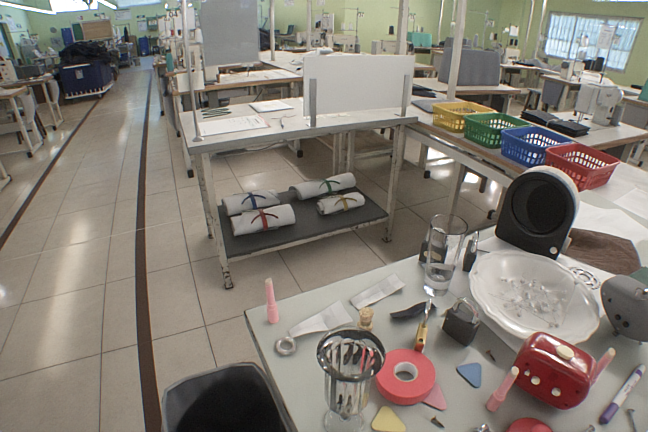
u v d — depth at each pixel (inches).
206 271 70.64
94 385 44.73
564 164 42.57
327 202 75.77
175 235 81.46
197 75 46.97
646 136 76.55
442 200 100.46
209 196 55.70
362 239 82.56
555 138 53.01
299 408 15.72
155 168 116.47
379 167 119.89
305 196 80.00
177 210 91.74
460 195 103.59
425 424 14.98
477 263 23.49
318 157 126.36
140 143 140.17
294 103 72.10
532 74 215.86
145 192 100.57
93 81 223.90
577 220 31.74
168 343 53.77
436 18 318.54
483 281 22.19
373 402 16.11
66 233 79.63
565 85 162.44
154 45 598.89
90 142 143.79
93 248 74.93
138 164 119.79
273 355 18.48
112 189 102.07
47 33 494.49
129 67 415.32
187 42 43.56
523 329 18.25
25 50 430.14
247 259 74.77
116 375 46.90
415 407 15.82
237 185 105.52
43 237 77.40
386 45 143.69
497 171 52.76
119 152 131.10
